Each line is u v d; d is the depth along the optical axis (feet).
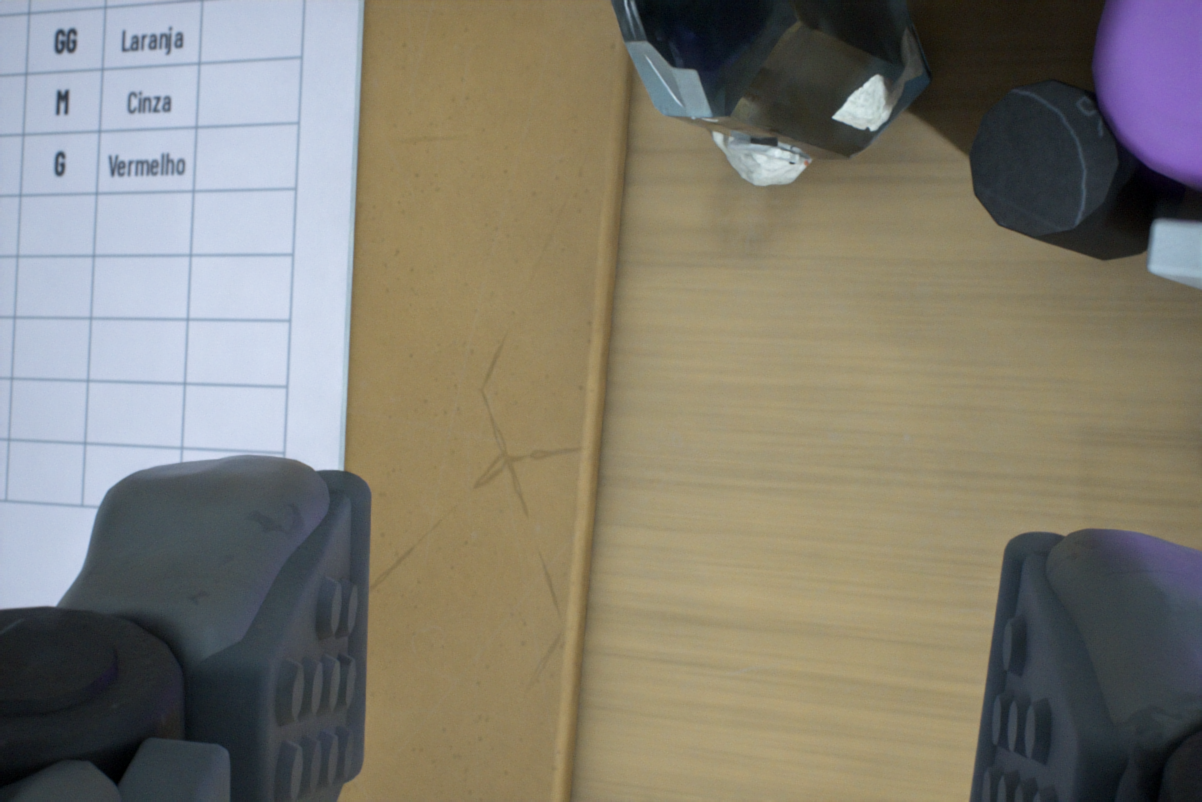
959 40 0.849
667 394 0.906
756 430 0.885
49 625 0.312
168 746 0.293
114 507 0.358
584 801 0.917
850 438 0.865
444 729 0.937
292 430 0.977
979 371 0.840
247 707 0.318
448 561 0.939
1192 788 0.294
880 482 0.858
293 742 0.339
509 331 0.929
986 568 0.836
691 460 0.899
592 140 0.912
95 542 0.354
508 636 0.923
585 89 0.915
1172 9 0.684
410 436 0.951
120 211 1.031
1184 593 0.346
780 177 0.857
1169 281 0.806
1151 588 0.346
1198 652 0.332
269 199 0.988
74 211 1.045
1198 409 0.799
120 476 1.024
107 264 1.033
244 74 0.998
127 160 1.030
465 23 0.945
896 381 0.857
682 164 0.906
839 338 0.869
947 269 0.848
